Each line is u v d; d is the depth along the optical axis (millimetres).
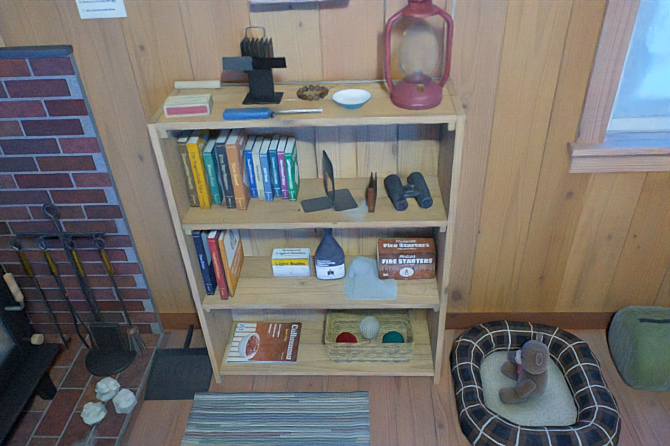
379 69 1636
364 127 1733
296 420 1931
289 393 2023
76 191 1907
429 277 1893
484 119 1713
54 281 2163
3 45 1652
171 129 1474
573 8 1510
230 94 1613
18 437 1933
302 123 1445
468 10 1526
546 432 1684
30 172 1878
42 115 1741
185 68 1664
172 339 2294
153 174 1891
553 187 1843
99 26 1603
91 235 2024
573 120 1700
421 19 1547
